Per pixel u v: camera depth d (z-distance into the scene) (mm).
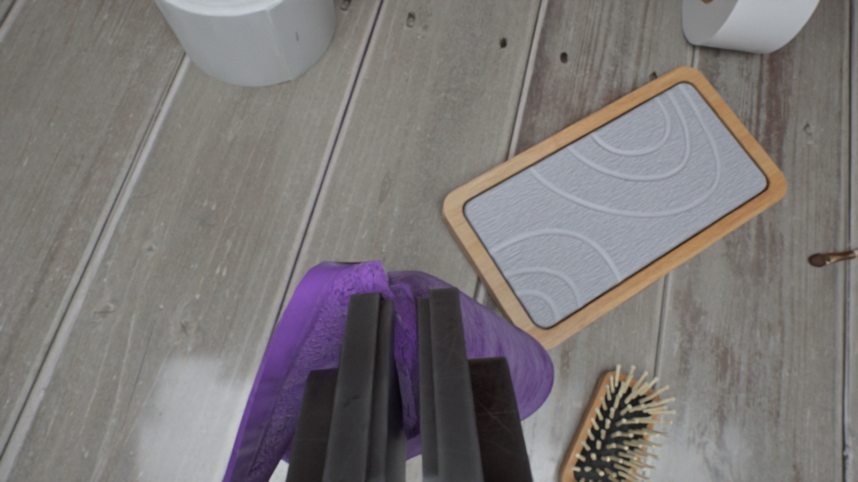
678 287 505
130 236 479
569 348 481
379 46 554
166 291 468
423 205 509
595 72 565
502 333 212
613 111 523
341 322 110
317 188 505
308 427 79
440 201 511
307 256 486
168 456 432
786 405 482
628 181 503
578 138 517
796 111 571
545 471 450
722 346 493
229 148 510
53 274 465
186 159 503
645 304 498
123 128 507
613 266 479
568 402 468
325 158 514
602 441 442
